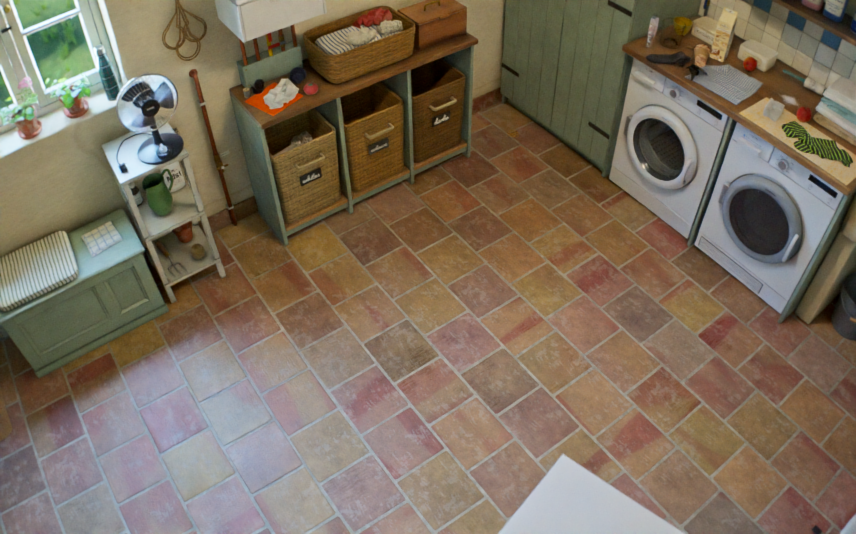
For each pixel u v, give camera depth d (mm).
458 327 3184
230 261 3478
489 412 2872
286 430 2813
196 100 3088
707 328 3153
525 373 3005
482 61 4106
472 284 3362
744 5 3197
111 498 2567
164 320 3212
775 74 3075
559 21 3582
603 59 3440
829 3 2654
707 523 2488
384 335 3155
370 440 2784
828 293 2987
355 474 2677
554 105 3950
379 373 3013
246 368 3028
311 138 3505
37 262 2813
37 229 2932
